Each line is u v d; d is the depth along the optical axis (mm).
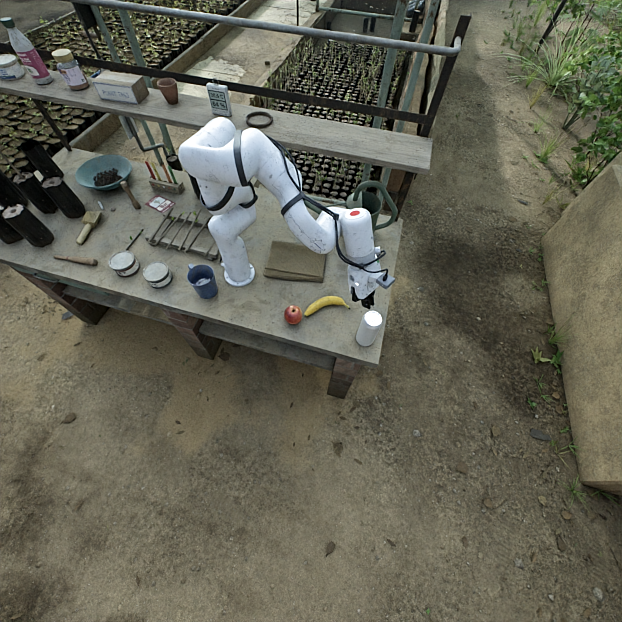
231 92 3646
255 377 1825
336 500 1508
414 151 1019
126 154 2963
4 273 2186
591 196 2019
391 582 1352
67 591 1312
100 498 1492
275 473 1564
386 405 1760
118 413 1701
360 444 1647
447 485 1555
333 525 1455
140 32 4033
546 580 1370
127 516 1457
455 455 1629
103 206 1419
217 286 1196
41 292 2108
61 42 3810
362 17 5834
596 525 1480
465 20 802
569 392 1787
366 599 1321
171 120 1090
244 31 4656
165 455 1597
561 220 2268
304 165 3067
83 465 1565
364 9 5976
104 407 1715
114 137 3102
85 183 1433
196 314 1141
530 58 4403
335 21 5688
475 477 1576
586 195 2069
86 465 1566
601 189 1946
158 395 1758
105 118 3021
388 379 1842
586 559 1411
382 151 1015
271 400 1755
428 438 1671
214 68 3975
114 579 1336
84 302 1851
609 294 1684
